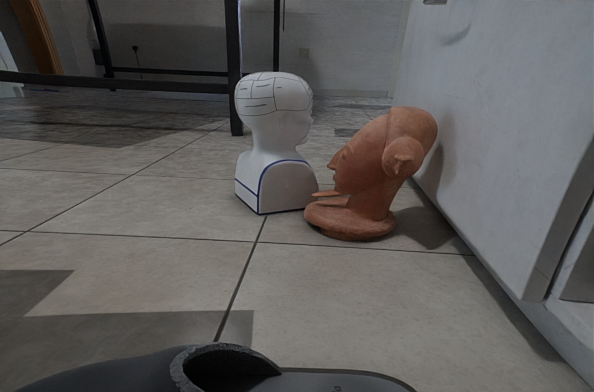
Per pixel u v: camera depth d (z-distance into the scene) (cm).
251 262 52.0
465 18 54.4
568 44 31.6
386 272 50.6
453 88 55.7
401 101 91.0
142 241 57.3
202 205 72.4
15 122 152.3
